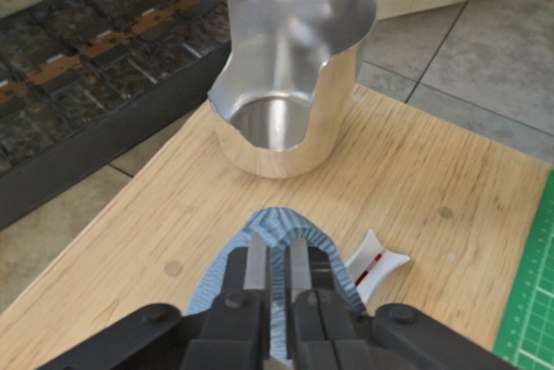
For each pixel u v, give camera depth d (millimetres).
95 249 351
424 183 398
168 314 112
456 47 1689
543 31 1755
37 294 331
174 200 378
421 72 1609
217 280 199
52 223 1230
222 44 1404
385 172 403
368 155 412
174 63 1381
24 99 1275
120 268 344
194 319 118
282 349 186
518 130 1482
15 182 1149
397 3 1705
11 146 1190
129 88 1320
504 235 374
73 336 316
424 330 106
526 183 403
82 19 1467
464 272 355
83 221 1237
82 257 348
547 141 1461
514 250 367
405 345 103
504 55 1675
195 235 361
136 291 335
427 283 348
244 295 116
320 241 150
